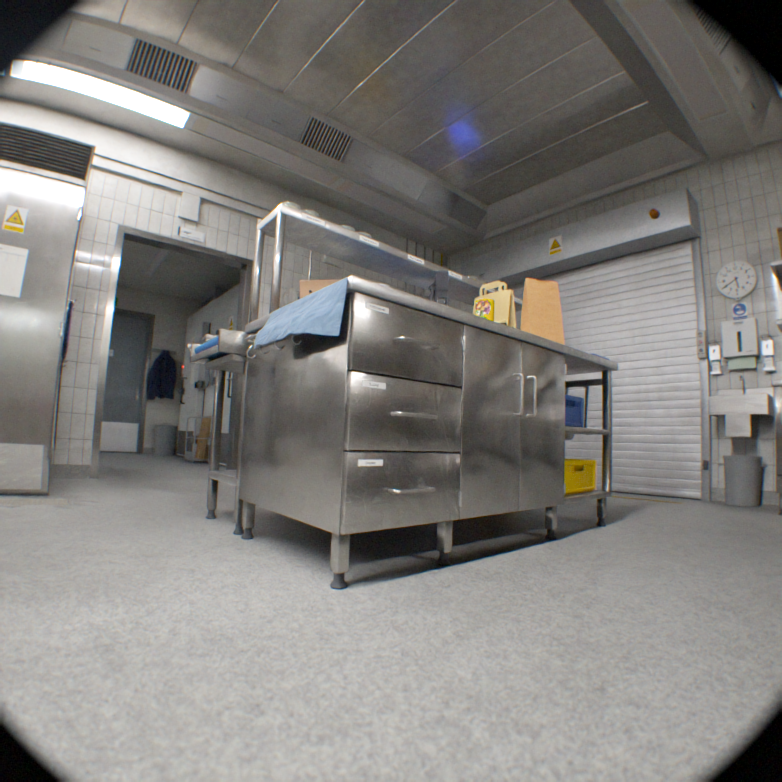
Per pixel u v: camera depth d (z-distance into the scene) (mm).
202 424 6044
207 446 5818
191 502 2559
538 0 2472
